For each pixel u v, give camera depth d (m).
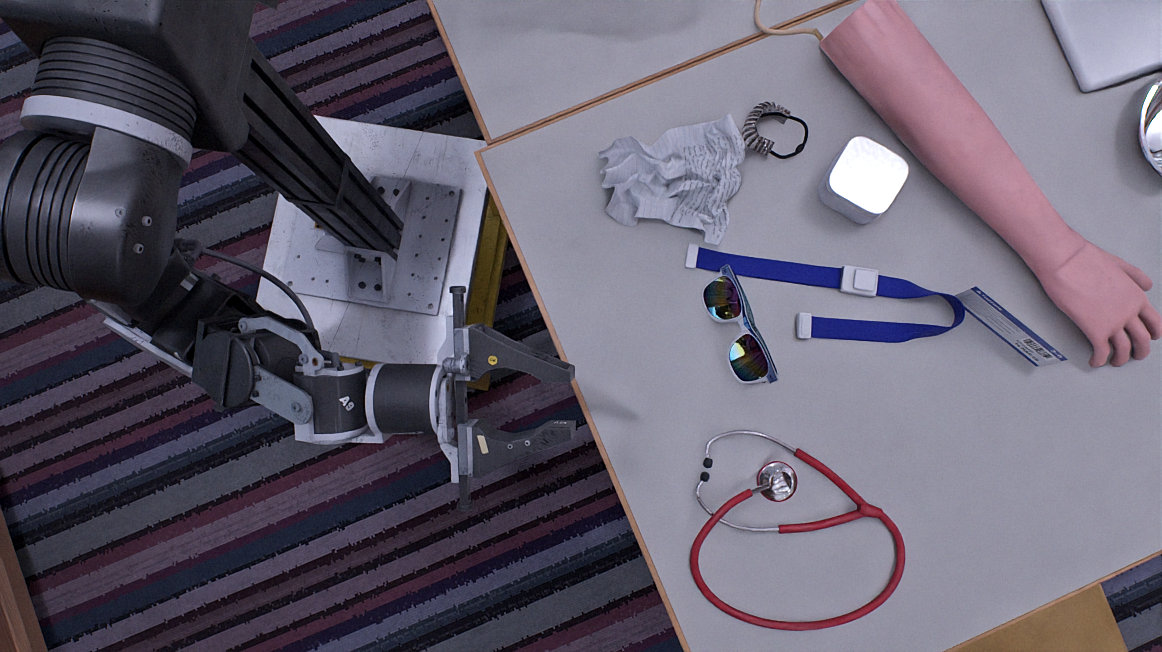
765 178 0.990
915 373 0.959
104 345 1.712
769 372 0.927
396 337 1.236
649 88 1.005
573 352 0.964
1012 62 1.008
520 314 1.718
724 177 0.949
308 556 1.656
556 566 1.652
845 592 0.927
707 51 1.011
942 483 0.943
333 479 1.676
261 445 1.685
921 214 0.984
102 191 0.499
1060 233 0.919
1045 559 0.931
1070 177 0.989
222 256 0.756
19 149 0.499
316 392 0.634
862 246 0.979
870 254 0.977
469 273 1.248
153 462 1.681
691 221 0.958
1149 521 0.936
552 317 0.969
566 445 1.683
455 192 1.254
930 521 0.937
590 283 0.974
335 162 0.909
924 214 0.984
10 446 1.687
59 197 0.496
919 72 0.918
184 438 1.688
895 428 0.951
